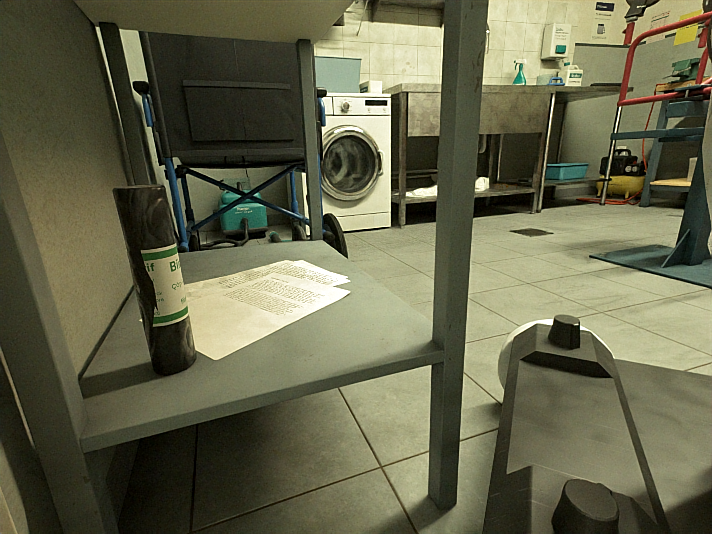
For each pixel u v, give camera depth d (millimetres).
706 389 553
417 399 811
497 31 3055
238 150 1152
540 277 1533
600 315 1181
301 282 744
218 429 745
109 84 896
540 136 2765
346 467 645
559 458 410
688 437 466
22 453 355
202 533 546
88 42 778
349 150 2748
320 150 1307
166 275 421
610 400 499
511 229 2430
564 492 306
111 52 837
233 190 1420
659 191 3465
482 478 616
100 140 747
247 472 643
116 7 743
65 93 599
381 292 688
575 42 3345
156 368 448
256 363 468
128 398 411
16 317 312
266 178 2745
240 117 1129
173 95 1067
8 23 455
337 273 804
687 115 1333
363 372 449
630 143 3641
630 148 3647
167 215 417
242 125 1136
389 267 1730
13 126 424
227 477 635
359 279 762
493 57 3104
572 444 429
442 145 428
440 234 456
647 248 1846
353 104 2264
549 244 2032
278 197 2812
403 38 2810
